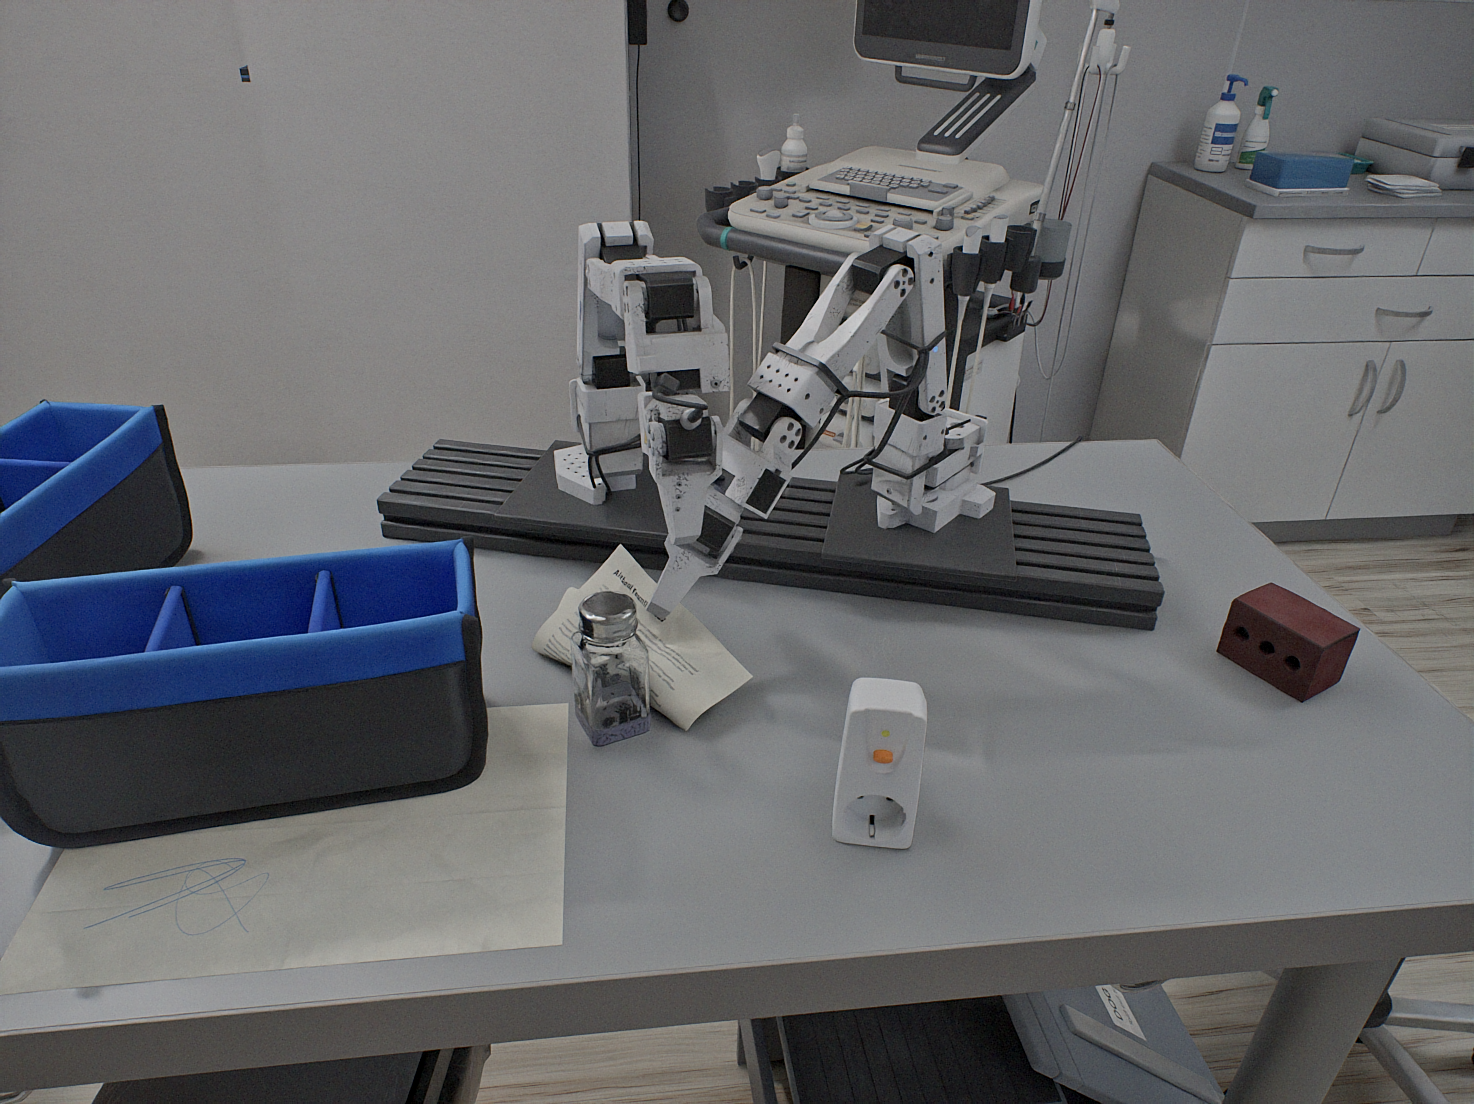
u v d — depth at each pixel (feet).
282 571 2.171
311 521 3.166
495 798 2.181
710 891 1.986
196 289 7.944
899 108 7.899
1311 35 8.004
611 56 6.760
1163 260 8.202
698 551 2.413
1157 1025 3.895
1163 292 8.220
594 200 7.213
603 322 2.715
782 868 2.040
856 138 7.973
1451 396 8.096
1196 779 2.292
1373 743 2.415
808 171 6.841
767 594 2.886
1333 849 2.126
